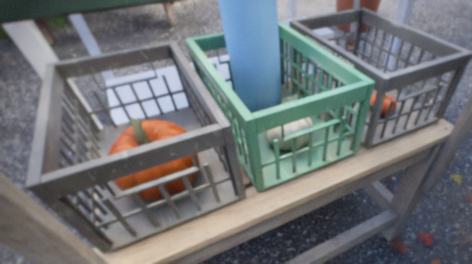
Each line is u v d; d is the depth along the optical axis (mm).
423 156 678
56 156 363
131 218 454
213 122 418
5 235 251
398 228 949
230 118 513
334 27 2590
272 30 536
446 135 635
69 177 311
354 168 557
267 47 548
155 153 344
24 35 532
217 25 2622
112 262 416
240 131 477
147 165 350
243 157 558
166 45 568
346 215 1090
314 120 648
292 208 534
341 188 579
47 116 387
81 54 2154
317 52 553
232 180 457
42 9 183
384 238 1018
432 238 1011
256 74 578
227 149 398
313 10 2942
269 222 527
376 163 567
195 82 455
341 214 1093
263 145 584
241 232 502
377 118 530
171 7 3024
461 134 620
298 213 559
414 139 623
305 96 671
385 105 632
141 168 349
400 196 847
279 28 658
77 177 315
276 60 588
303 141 549
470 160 1314
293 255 970
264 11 500
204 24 2641
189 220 469
